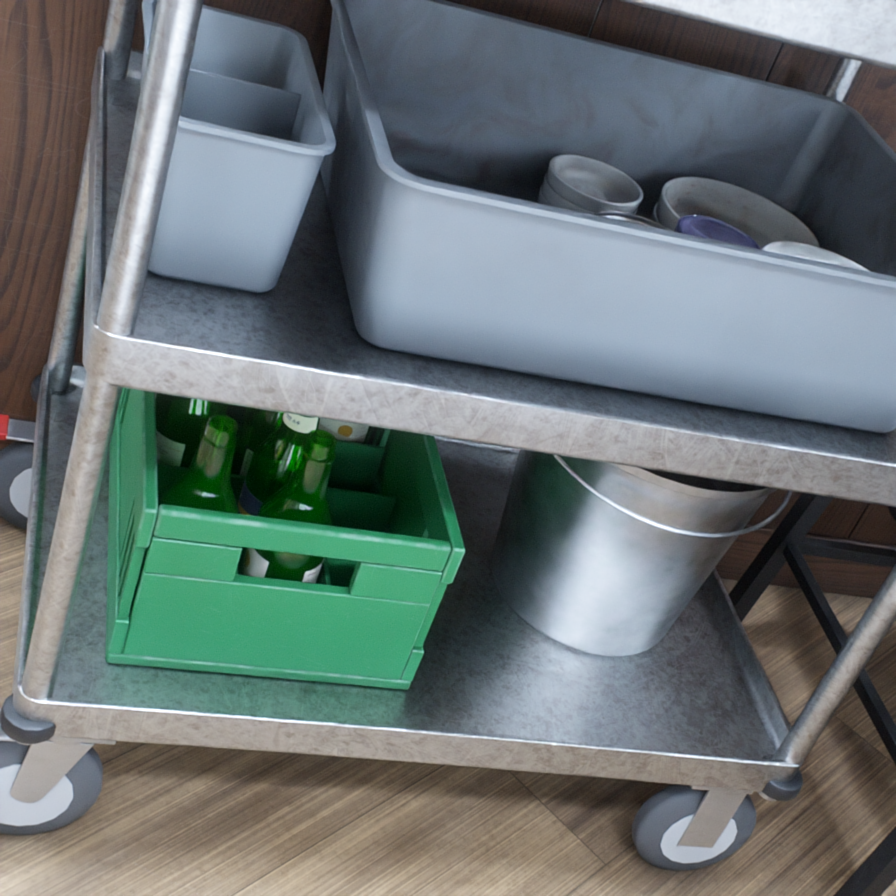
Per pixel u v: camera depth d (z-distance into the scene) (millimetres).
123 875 1277
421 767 1483
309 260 1159
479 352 1096
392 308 1055
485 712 1317
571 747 1288
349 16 1272
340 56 1200
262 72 1191
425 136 1342
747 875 1509
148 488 1149
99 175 1115
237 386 990
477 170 1370
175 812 1346
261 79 1194
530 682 1368
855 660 1284
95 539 1339
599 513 1317
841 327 1128
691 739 1376
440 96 1326
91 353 964
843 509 1886
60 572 1067
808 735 1338
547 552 1376
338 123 1198
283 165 1020
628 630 1407
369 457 1450
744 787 1365
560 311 1078
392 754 1252
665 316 1095
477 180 1373
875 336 1140
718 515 1310
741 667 1485
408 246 1017
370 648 1265
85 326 997
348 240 1131
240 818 1363
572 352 1108
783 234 1397
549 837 1463
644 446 1086
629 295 1076
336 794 1421
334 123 1218
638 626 1406
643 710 1387
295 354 1042
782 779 1367
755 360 1140
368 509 1388
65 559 1060
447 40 1301
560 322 1085
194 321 1035
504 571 1442
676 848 1443
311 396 1005
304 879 1331
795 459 1120
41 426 1410
